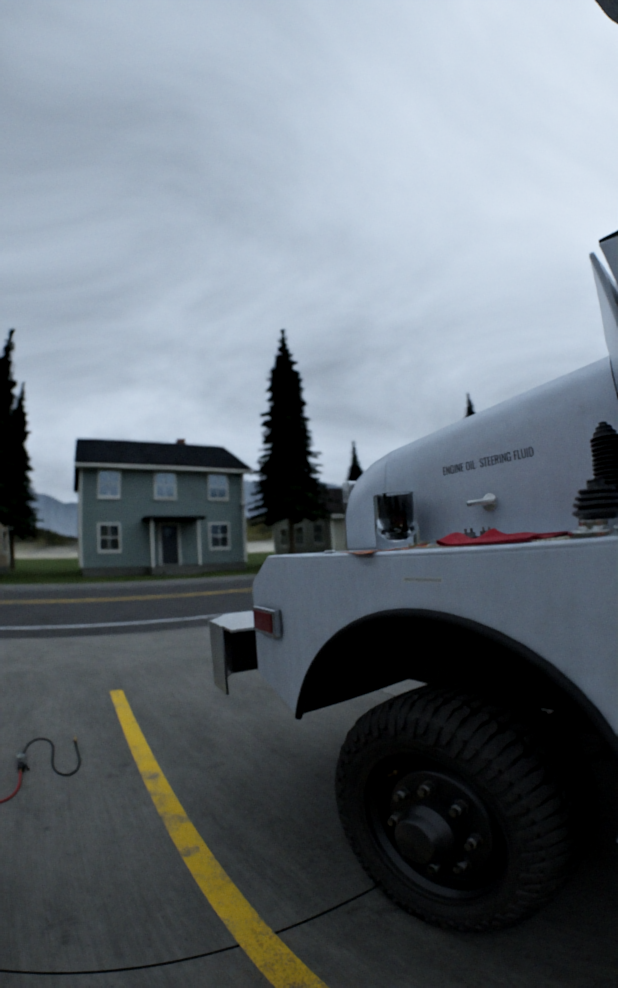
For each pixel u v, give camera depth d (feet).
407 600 2.477
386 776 2.631
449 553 2.214
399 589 2.540
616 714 1.290
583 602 1.523
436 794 2.335
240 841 3.417
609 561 1.428
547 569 1.697
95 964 1.193
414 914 2.041
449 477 3.532
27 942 1.120
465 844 1.919
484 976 1.147
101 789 4.166
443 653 4.220
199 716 7.275
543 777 1.662
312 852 3.225
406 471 3.996
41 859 2.367
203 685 9.277
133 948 1.529
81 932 1.528
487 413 3.269
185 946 1.697
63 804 3.571
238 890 2.567
